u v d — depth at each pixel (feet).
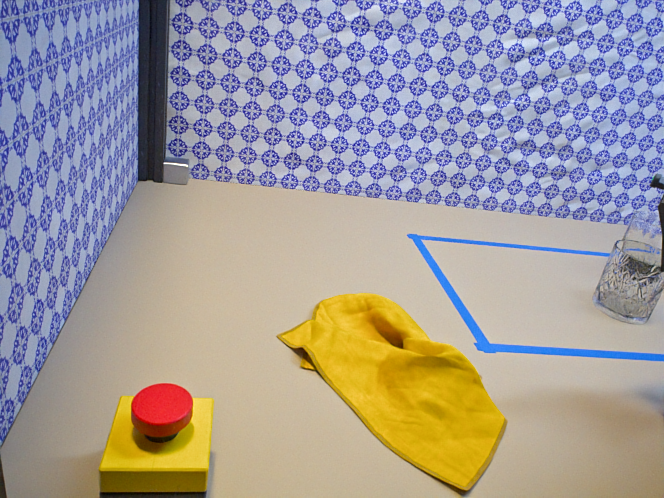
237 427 1.516
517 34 3.023
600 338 2.293
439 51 3.007
